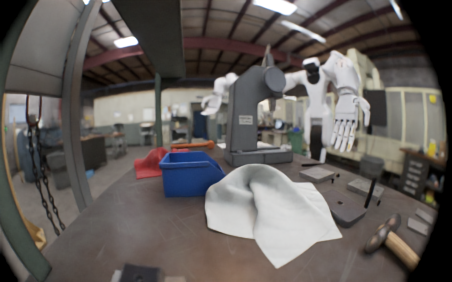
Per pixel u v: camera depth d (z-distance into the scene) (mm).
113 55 4929
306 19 3264
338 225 152
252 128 517
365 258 68
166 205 260
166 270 118
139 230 181
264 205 207
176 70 752
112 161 3931
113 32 3808
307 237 148
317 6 2323
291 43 5297
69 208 1274
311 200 227
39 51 112
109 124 6523
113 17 2932
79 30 229
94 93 8184
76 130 319
